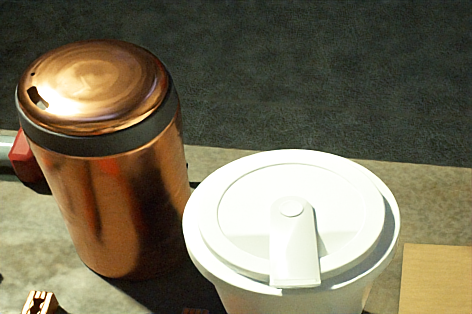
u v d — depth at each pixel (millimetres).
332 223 499
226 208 508
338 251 487
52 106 519
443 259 642
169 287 644
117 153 529
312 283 470
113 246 609
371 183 512
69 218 601
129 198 566
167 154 553
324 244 496
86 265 657
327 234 496
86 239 612
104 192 557
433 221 666
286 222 498
